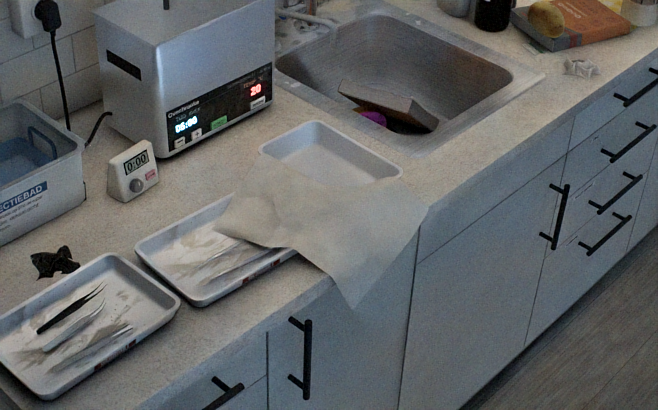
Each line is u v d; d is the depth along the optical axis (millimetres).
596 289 2760
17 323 1316
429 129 1997
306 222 1480
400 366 1865
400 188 1542
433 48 2031
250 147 1676
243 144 1683
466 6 2074
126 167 1519
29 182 1429
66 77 1696
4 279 1395
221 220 1512
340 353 1658
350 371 1717
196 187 1583
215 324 1343
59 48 1656
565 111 1807
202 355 1296
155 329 1321
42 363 1270
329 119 1753
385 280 1659
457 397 2172
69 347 1295
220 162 1639
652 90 2235
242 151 1666
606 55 1983
